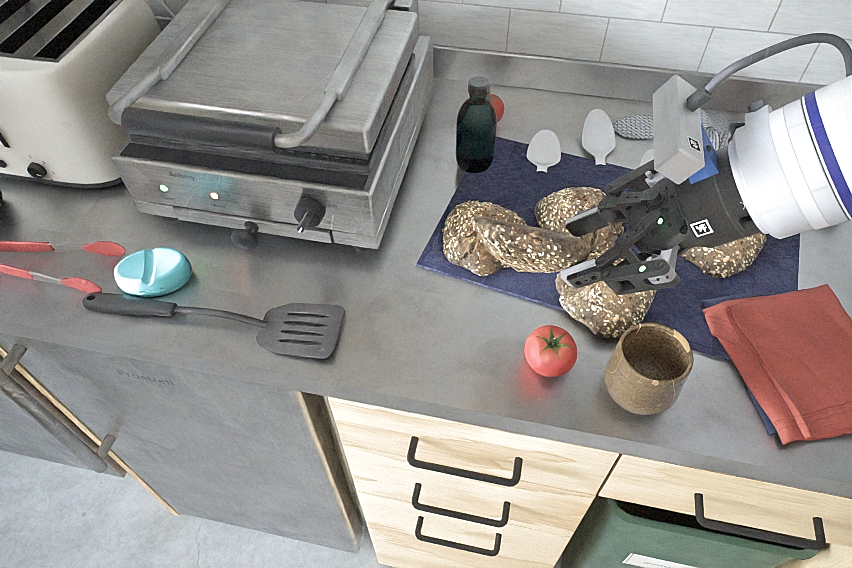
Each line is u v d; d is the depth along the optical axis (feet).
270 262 2.668
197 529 4.838
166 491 4.320
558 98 3.357
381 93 2.360
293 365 2.347
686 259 2.605
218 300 2.545
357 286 2.578
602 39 3.123
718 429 2.157
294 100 2.332
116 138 2.834
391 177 2.623
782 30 2.900
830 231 2.722
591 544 3.461
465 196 2.879
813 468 2.065
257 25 2.672
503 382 2.286
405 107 2.686
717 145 3.027
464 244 2.560
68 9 2.804
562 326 2.436
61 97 2.579
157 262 2.550
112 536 4.816
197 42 2.596
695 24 2.965
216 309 2.446
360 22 2.594
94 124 2.719
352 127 2.238
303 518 4.088
